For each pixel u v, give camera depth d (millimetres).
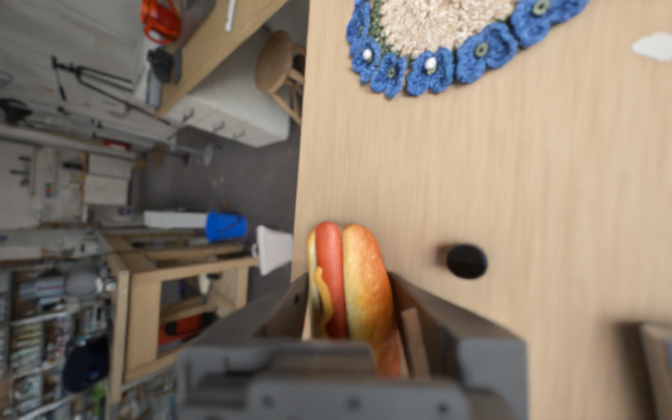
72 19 1398
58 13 1360
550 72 98
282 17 1276
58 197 5128
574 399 90
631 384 81
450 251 108
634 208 82
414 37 139
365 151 159
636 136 82
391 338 116
